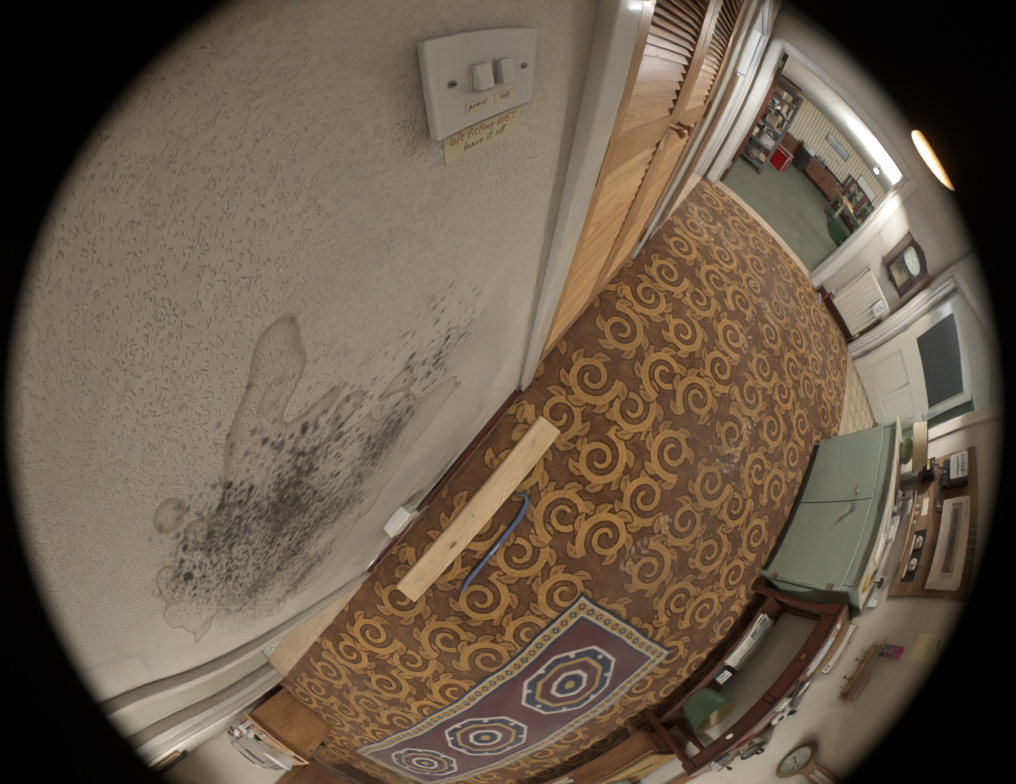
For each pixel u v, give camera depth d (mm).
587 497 1238
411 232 203
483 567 1189
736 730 368
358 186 133
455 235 249
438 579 1177
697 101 355
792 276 1480
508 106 143
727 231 1500
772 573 1033
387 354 299
